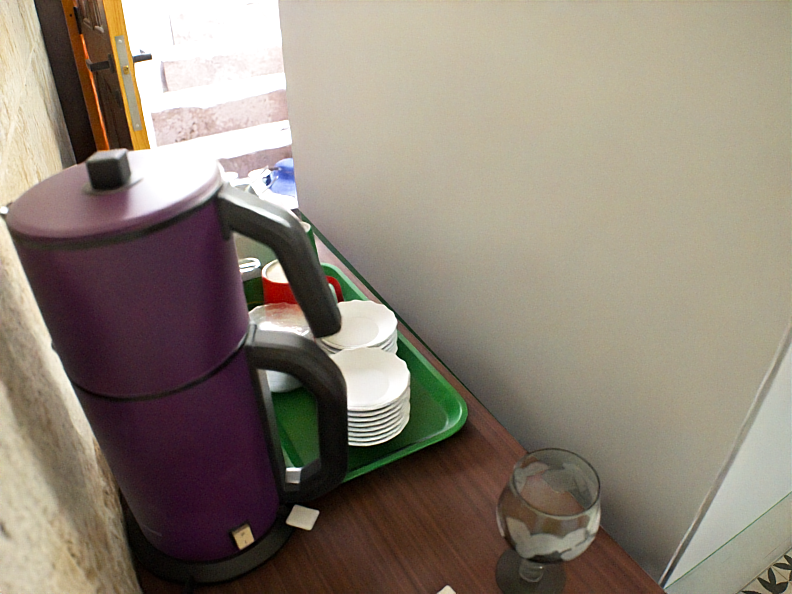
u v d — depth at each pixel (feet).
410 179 2.951
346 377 2.284
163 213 1.167
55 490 1.205
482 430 2.324
